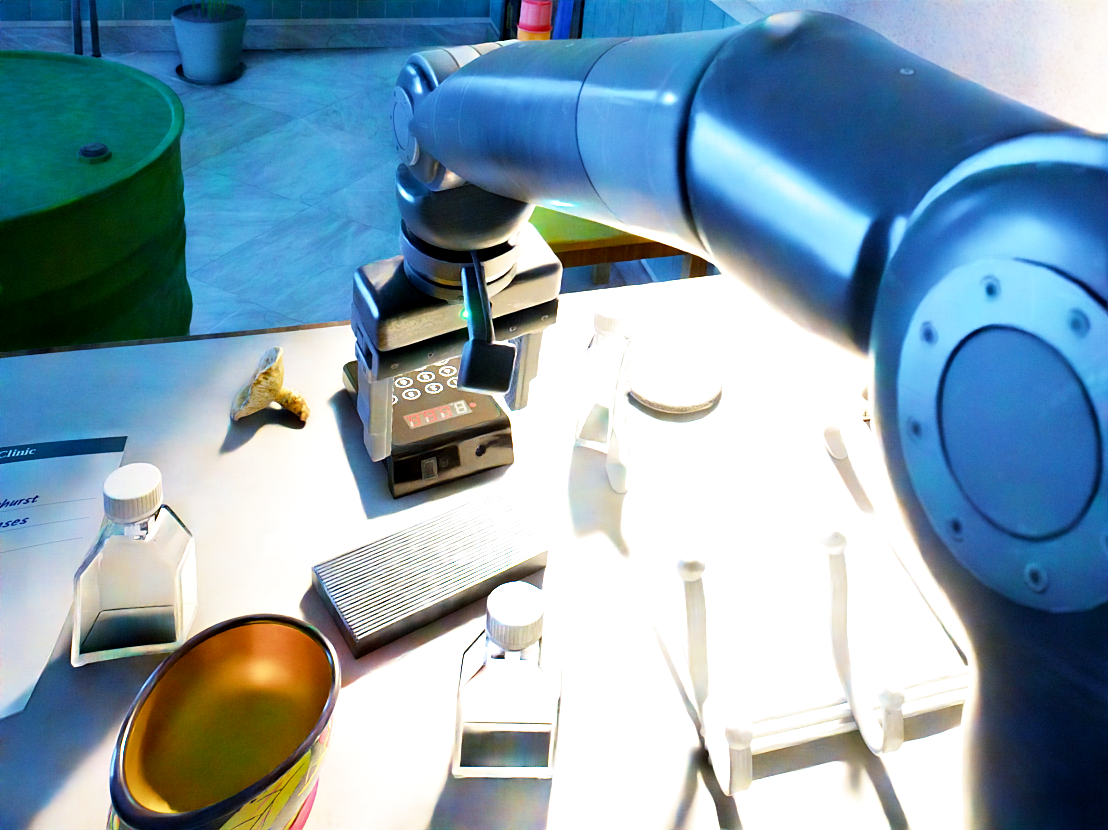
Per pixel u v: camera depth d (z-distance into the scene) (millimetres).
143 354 864
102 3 3824
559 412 865
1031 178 184
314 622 634
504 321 590
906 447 194
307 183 3080
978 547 177
